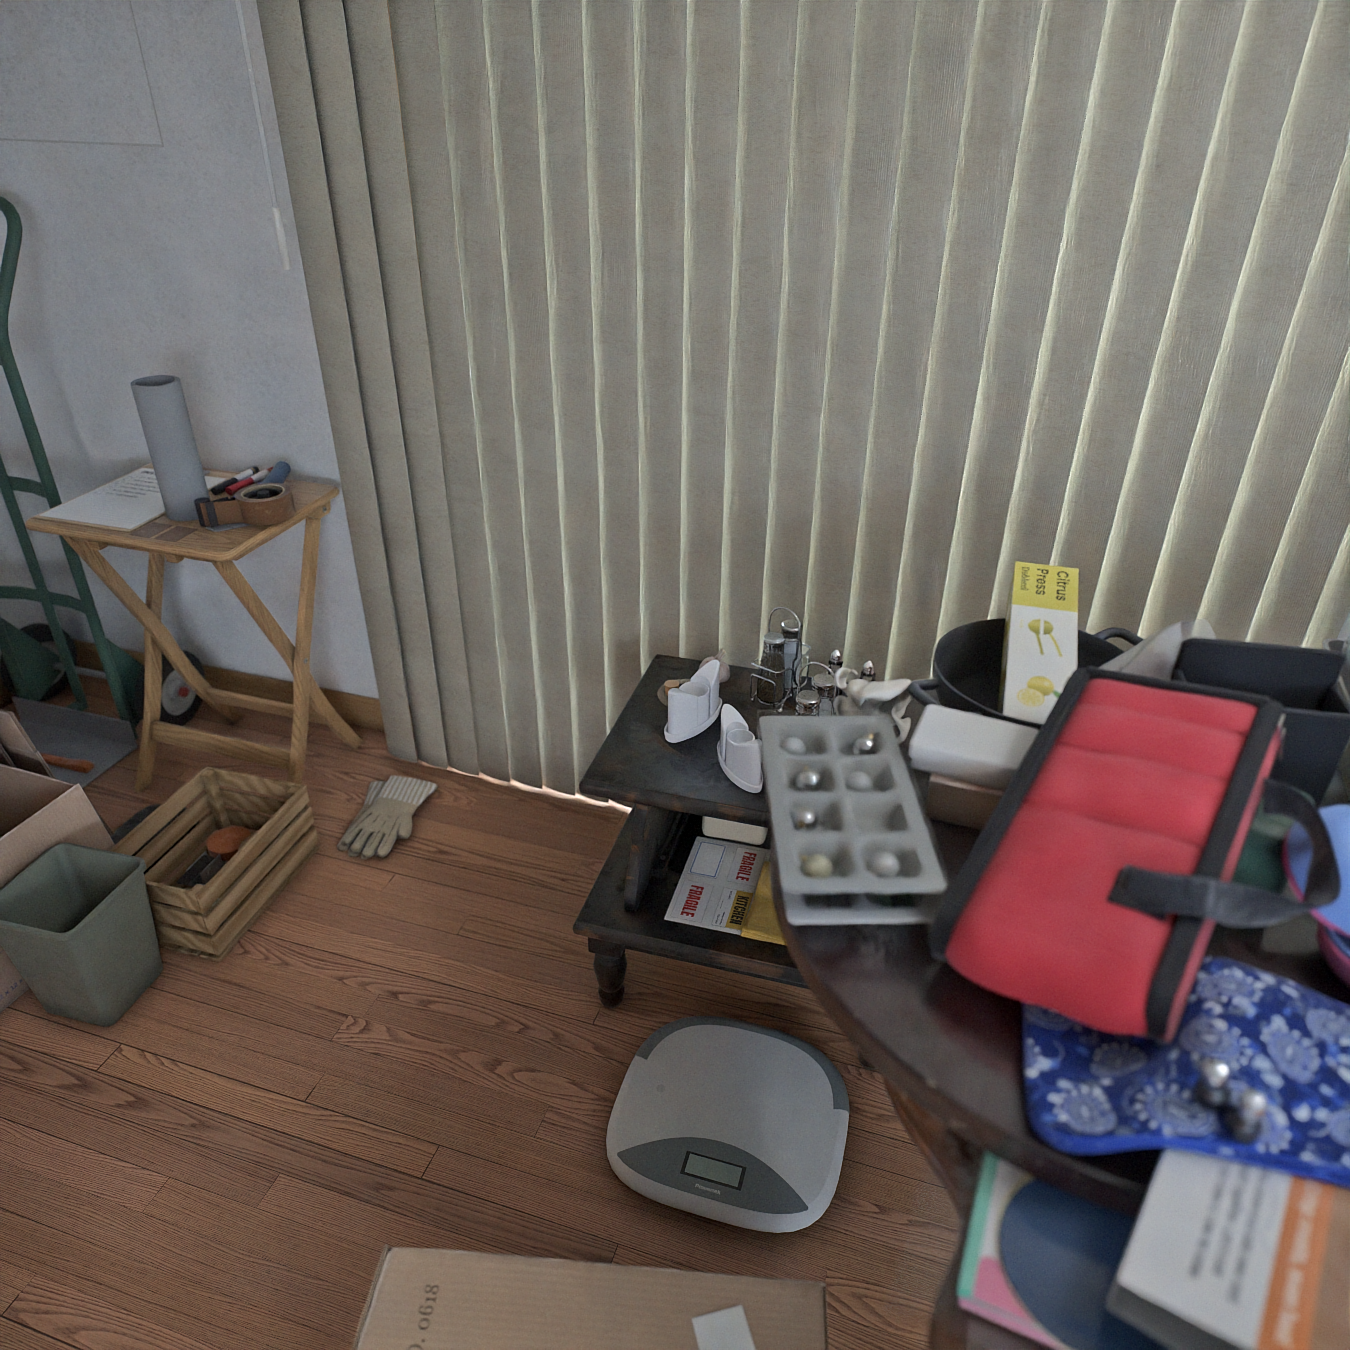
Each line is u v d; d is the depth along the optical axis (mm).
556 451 1862
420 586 2104
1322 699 989
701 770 1549
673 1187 1446
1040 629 1096
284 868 2006
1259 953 838
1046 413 1558
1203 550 1585
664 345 1685
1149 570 1626
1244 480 1524
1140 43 1294
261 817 2116
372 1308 990
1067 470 1588
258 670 2537
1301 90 1274
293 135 1702
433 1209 1462
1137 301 1442
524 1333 972
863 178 1471
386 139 1654
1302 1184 632
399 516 2030
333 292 1823
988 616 1763
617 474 1834
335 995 1793
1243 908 746
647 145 1541
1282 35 1248
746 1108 1557
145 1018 1746
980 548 1695
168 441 1859
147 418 1835
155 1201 1468
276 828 1959
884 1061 759
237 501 1902
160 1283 1370
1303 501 1512
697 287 1625
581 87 1523
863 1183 1502
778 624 1891
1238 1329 554
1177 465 1534
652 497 1838
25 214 2068
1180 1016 730
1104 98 1338
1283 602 1590
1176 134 1331
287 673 2511
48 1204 1463
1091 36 1305
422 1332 972
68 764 2338
